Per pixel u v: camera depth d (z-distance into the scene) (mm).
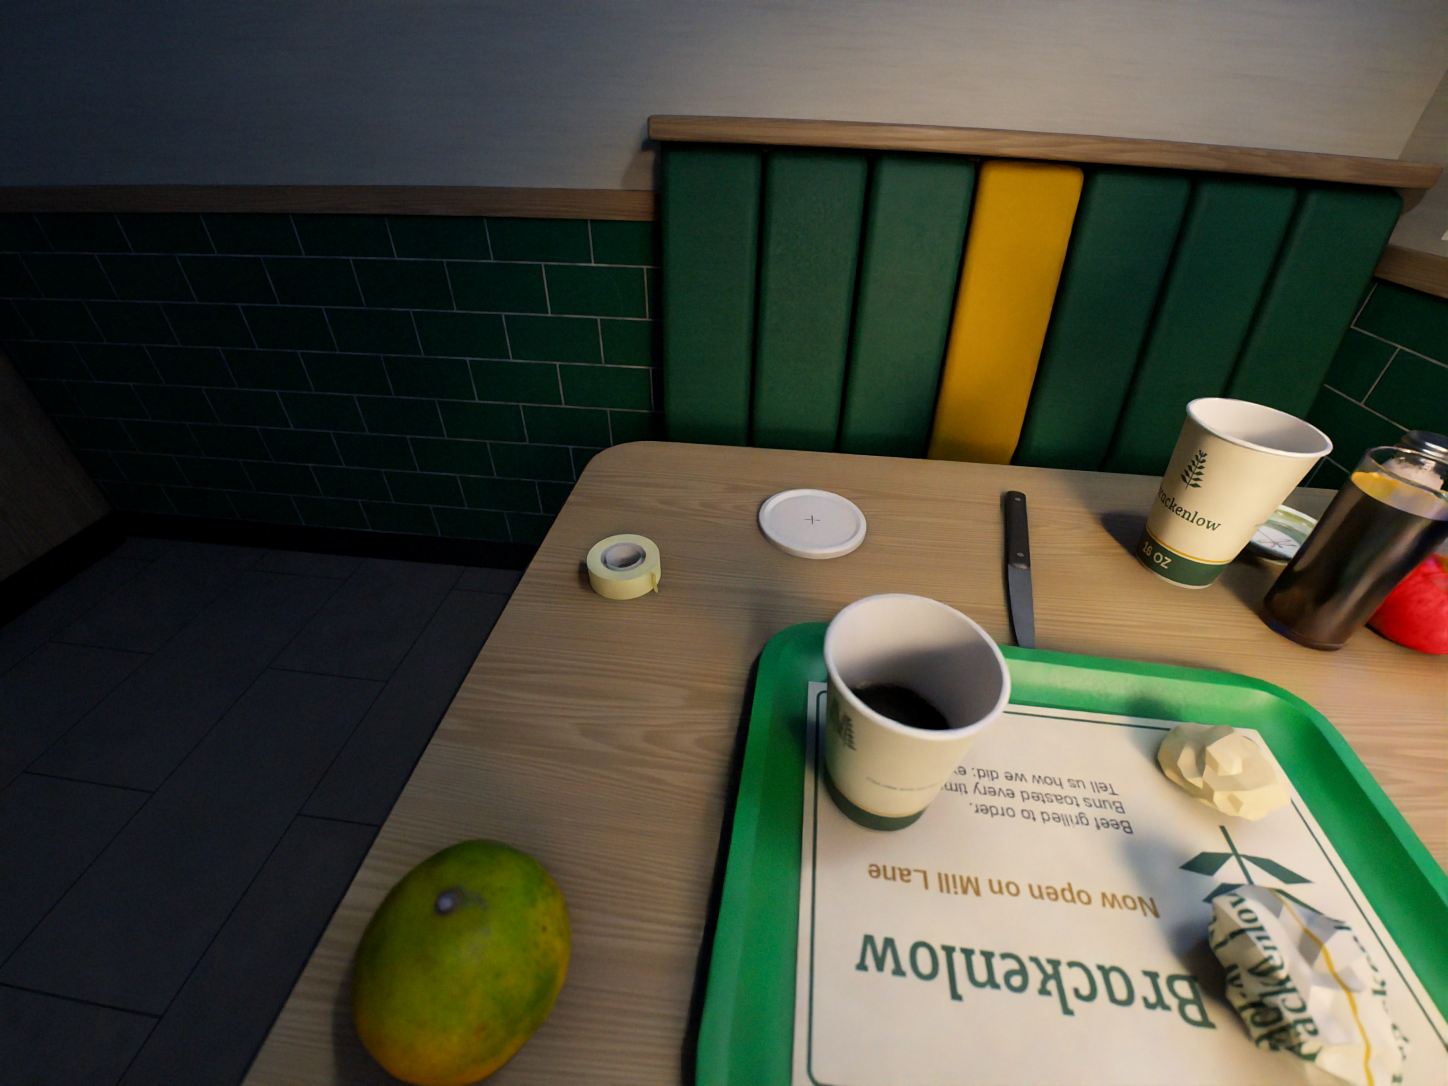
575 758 323
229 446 1400
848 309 973
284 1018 222
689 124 850
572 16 869
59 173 1056
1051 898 266
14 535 1333
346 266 1116
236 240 1102
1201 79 844
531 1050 219
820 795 306
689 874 275
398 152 998
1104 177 855
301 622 1378
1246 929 222
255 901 887
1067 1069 215
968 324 963
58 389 1343
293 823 990
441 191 1015
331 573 1525
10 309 1227
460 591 1486
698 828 294
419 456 1368
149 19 903
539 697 355
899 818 276
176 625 1353
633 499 535
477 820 292
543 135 967
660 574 450
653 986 238
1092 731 341
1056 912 261
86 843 940
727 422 1073
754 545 485
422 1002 184
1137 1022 227
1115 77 854
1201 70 837
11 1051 716
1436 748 337
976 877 274
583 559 464
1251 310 916
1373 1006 199
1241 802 282
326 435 1356
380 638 1347
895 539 497
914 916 259
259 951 832
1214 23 804
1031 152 831
